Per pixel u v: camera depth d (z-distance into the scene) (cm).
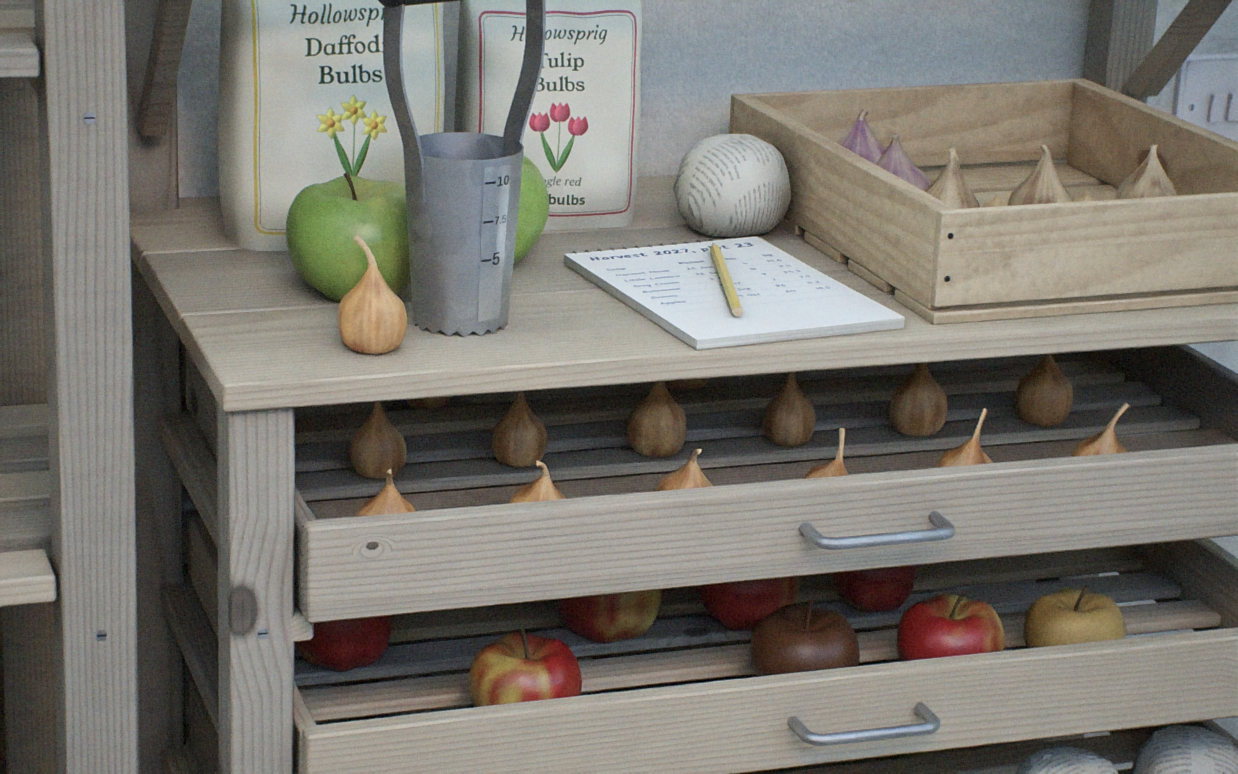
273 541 162.8
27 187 190.5
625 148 192.8
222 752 168.8
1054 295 176.3
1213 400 200.2
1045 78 220.6
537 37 168.1
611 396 201.8
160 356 197.9
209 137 200.1
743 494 169.8
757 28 211.2
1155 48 210.9
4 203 190.4
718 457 190.2
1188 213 177.8
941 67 217.3
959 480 174.4
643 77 209.5
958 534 175.6
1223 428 199.2
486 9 188.8
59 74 153.1
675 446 188.9
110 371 159.4
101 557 162.8
